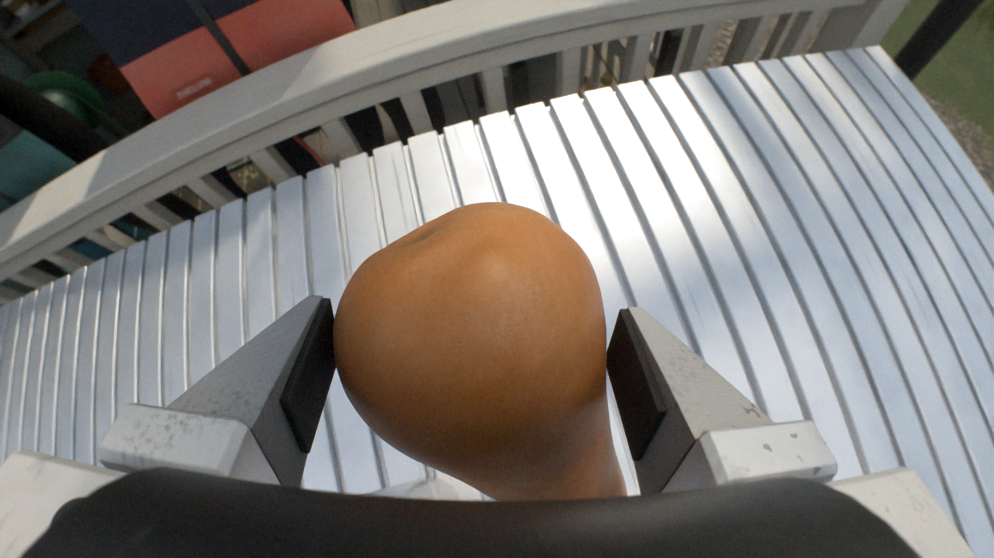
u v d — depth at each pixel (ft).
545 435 0.279
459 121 5.367
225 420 0.191
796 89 1.590
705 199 1.448
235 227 1.645
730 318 1.304
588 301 0.290
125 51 1.494
